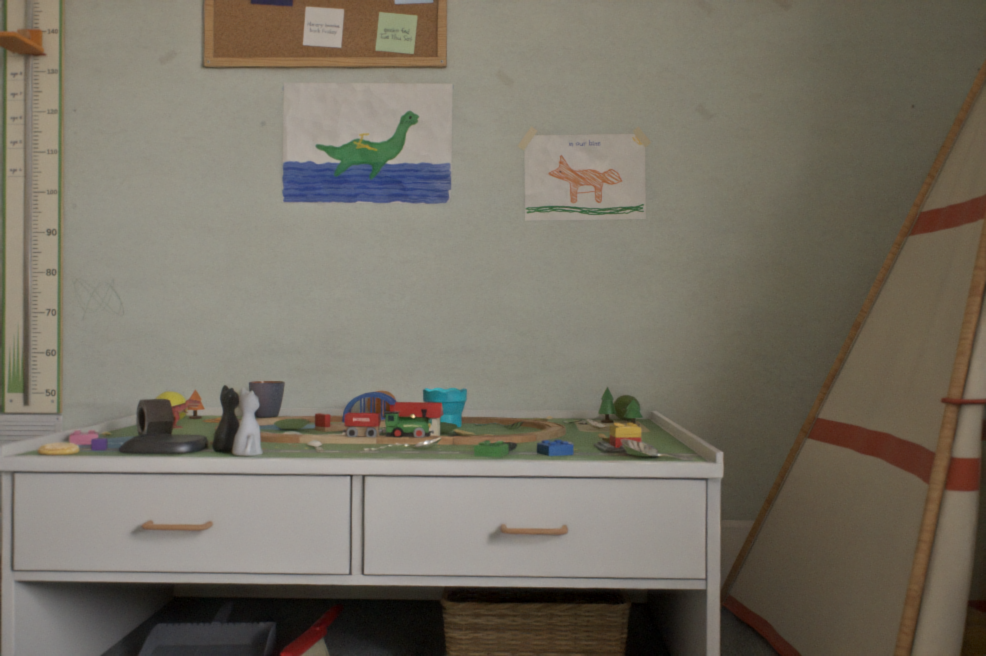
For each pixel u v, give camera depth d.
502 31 2.364
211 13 2.366
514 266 2.363
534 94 2.362
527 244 2.362
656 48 2.354
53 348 2.382
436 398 2.072
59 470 1.583
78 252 2.392
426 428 1.797
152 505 1.589
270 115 2.380
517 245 2.363
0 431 2.394
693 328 2.352
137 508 1.590
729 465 2.349
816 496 1.991
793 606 1.927
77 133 2.392
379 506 1.579
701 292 2.351
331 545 1.581
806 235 2.344
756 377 2.347
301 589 2.355
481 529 1.575
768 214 2.347
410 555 1.578
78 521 1.593
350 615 2.218
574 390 2.359
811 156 2.344
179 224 2.386
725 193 2.350
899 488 1.624
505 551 1.574
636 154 2.353
